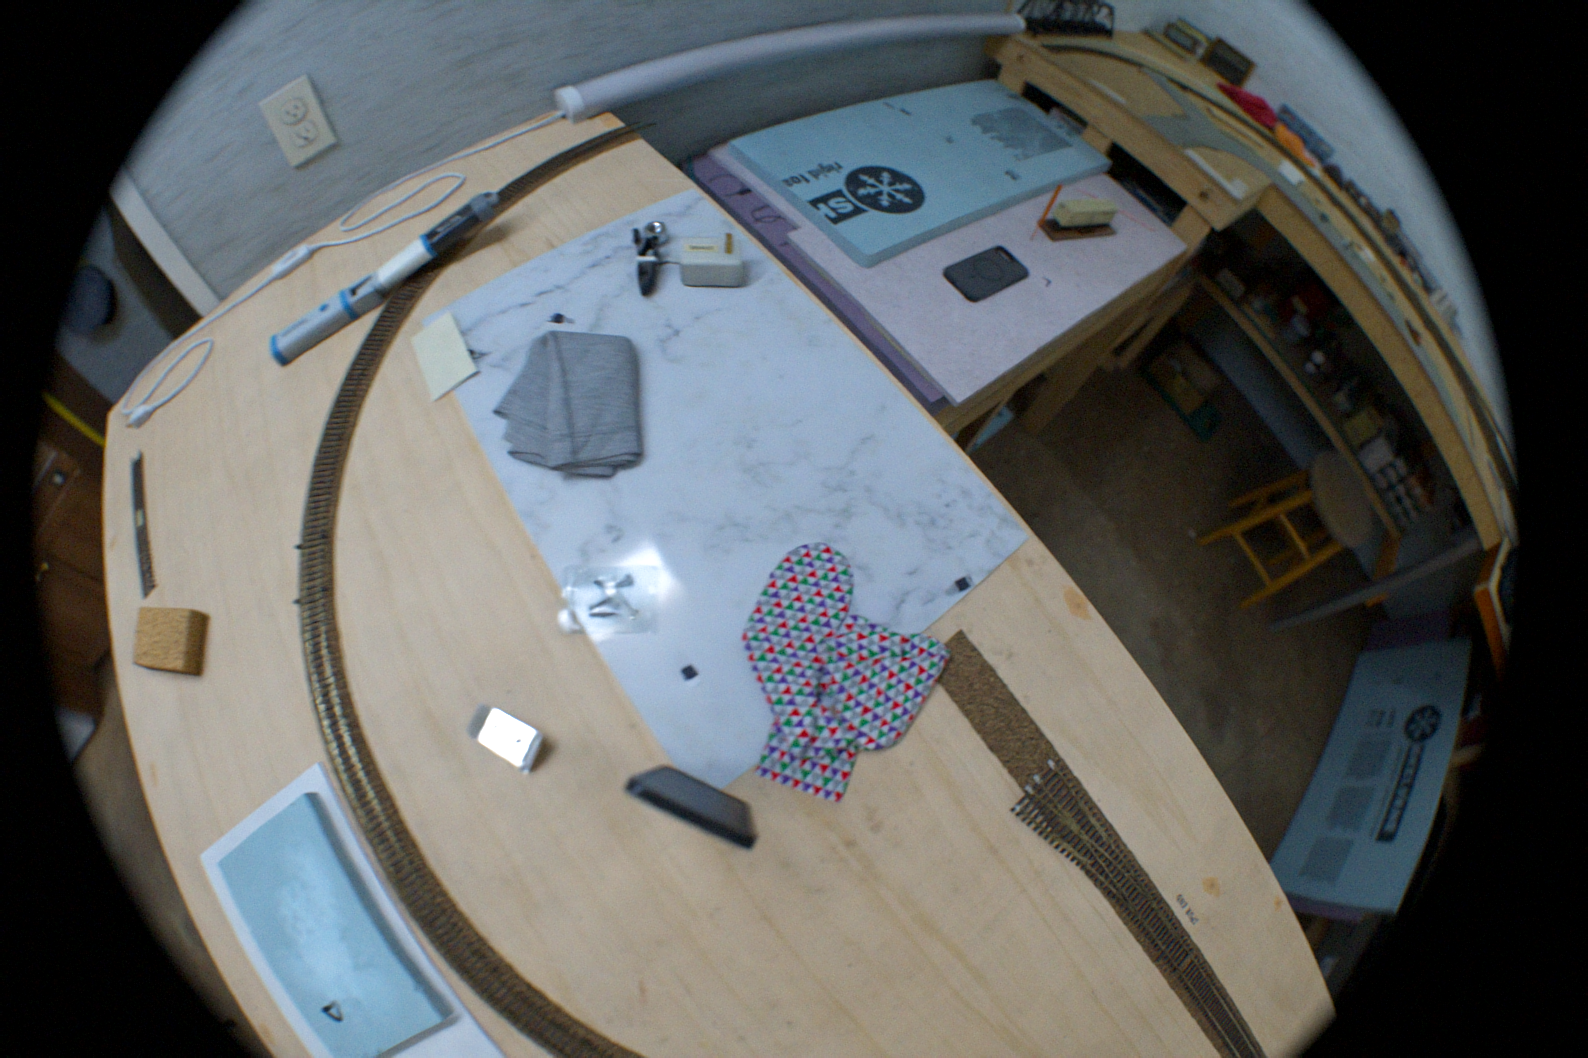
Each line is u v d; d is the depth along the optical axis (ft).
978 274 2.665
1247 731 4.748
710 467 1.569
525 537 1.462
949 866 1.228
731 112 2.905
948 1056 1.027
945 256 2.750
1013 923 1.174
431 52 1.606
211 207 1.377
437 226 1.698
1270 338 4.515
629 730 1.303
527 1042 0.972
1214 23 3.596
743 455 1.590
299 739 1.186
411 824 1.154
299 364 1.624
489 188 1.999
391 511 1.455
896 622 1.444
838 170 2.821
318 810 1.083
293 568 1.360
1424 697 3.589
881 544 1.522
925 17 2.774
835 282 2.626
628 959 1.094
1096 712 1.394
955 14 2.879
